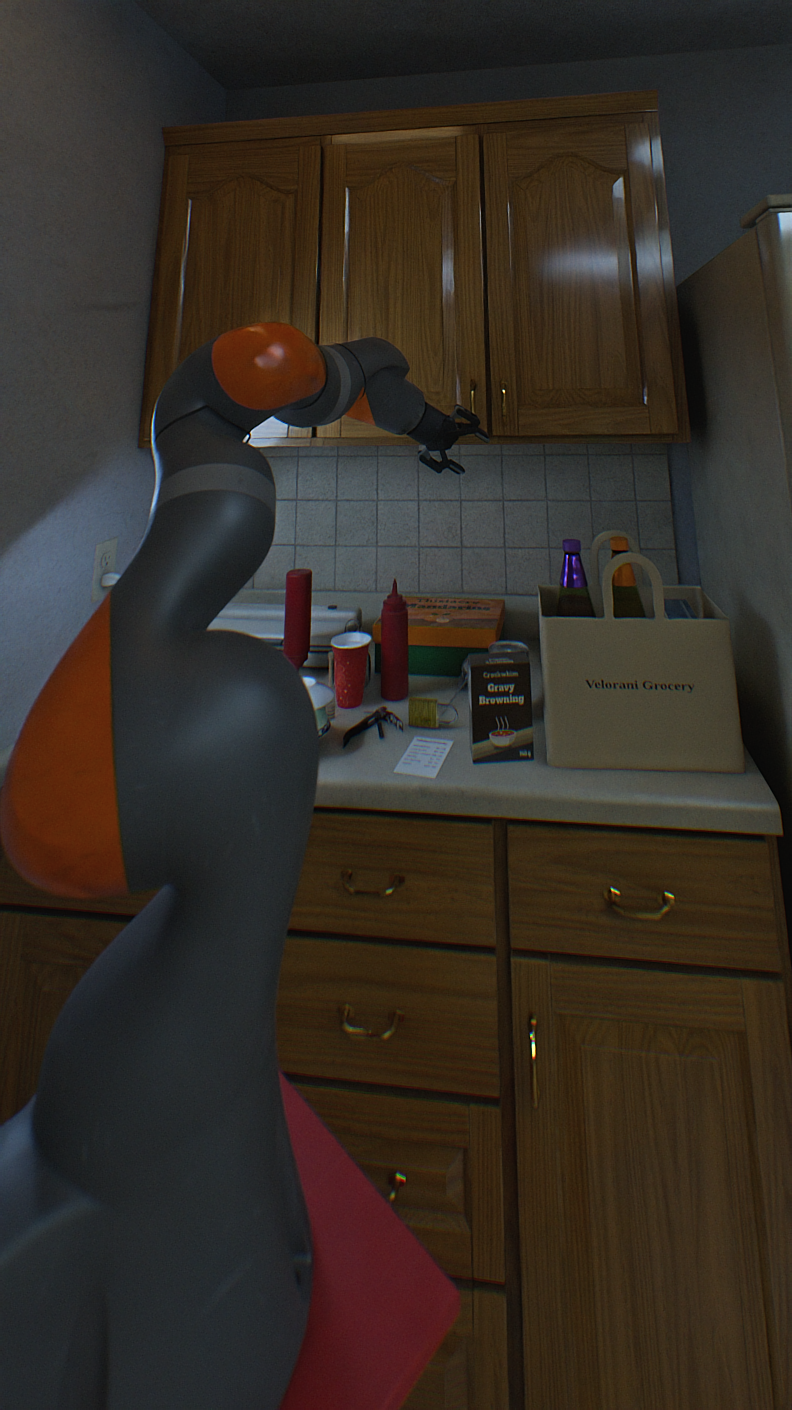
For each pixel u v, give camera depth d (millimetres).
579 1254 840
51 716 502
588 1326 823
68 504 1269
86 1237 408
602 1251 835
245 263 1538
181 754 482
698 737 995
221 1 1571
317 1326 459
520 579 1585
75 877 458
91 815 459
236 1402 405
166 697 505
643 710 1011
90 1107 433
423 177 1534
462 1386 828
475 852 951
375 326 1460
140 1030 451
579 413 1357
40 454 1205
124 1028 454
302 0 1573
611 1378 807
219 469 700
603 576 1060
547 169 1496
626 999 889
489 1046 897
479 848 952
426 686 1292
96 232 1389
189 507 659
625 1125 860
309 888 969
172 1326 403
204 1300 414
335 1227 513
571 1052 888
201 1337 407
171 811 469
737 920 892
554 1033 892
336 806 977
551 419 1362
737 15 1673
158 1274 409
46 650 1196
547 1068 883
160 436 793
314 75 1942
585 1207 848
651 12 1652
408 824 971
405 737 1101
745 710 1199
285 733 524
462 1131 880
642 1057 874
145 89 1594
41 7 1262
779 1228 816
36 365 1205
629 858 925
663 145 1797
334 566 1650
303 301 1494
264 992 487
